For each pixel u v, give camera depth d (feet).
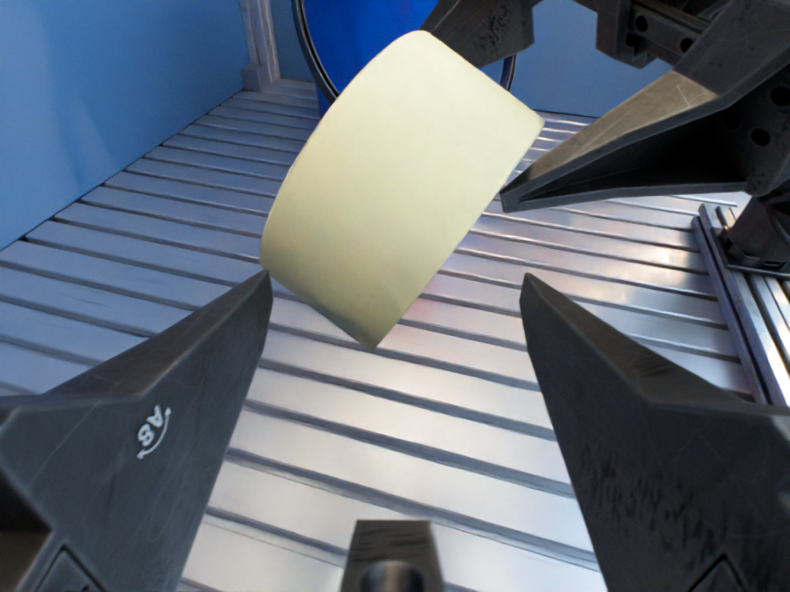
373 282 0.425
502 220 1.832
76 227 1.725
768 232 1.391
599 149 0.423
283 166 2.151
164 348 0.284
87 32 1.762
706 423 0.204
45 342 1.315
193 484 0.304
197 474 0.308
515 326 1.407
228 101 2.670
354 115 0.393
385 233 0.403
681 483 0.222
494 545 0.949
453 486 1.037
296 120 2.497
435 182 0.393
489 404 1.199
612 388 0.274
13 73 1.537
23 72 1.567
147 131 2.151
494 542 0.953
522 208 0.478
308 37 1.547
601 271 1.612
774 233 1.382
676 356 1.335
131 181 1.981
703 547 0.209
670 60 0.540
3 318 1.378
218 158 2.155
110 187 1.975
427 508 1.012
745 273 1.490
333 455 1.084
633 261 1.682
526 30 0.680
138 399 0.240
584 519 0.320
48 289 1.475
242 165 2.111
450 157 0.395
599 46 0.568
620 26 0.526
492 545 0.949
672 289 1.561
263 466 1.101
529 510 1.002
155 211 1.817
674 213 1.902
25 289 1.473
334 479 1.046
